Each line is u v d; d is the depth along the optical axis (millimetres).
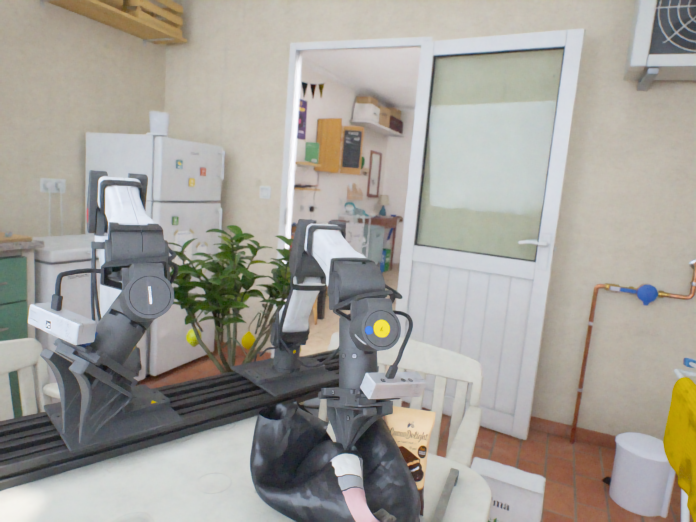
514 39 2460
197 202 3132
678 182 2364
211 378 1160
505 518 1591
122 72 3202
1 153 2586
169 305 612
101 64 3055
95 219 855
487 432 2671
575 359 2629
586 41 2459
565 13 2483
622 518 2019
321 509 613
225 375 1184
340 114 6228
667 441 1024
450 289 2757
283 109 3181
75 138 2961
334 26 2984
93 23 2968
